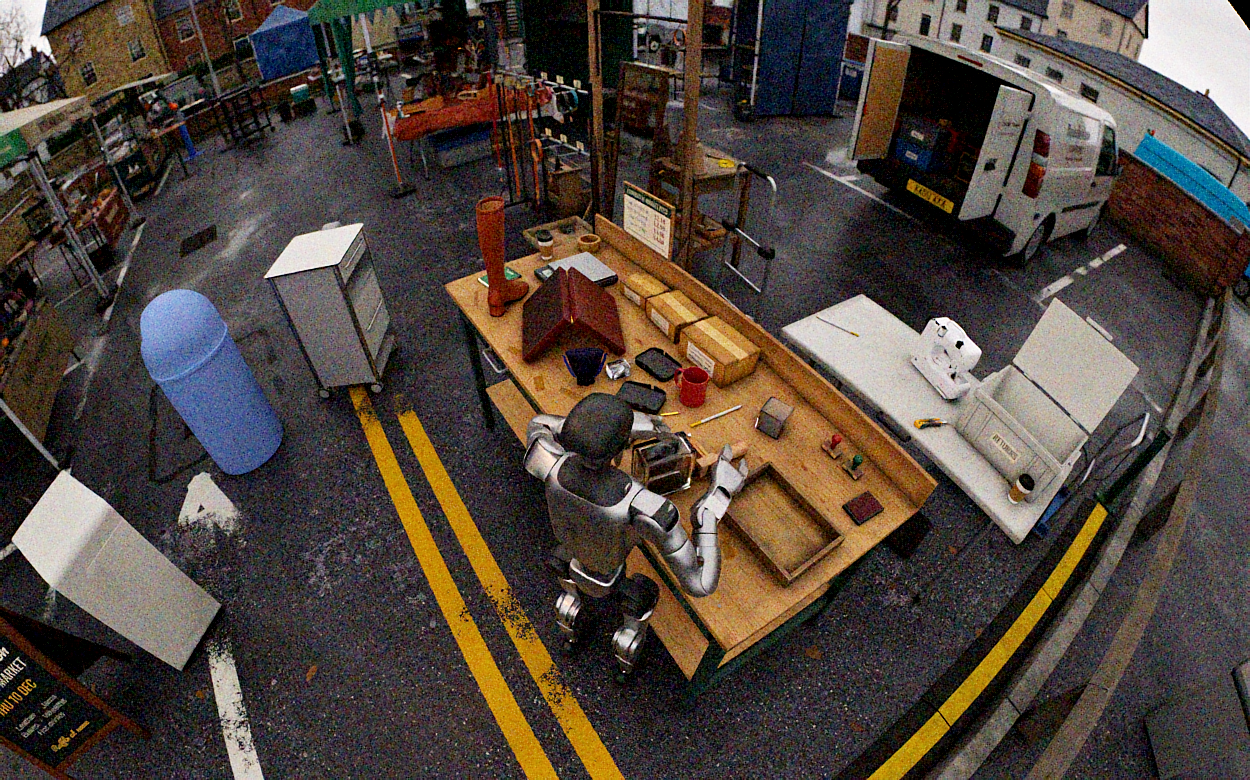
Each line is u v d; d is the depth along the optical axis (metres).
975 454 1.575
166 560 1.809
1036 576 2.027
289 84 10.093
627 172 2.628
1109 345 1.205
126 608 1.650
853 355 1.882
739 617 1.206
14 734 1.348
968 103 4.011
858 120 3.447
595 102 3.118
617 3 4.359
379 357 2.993
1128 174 4.438
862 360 1.864
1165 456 2.306
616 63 5.107
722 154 3.129
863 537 1.306
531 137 3.149
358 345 2.684
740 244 3.461
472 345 2.327
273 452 2.750
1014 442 1.419
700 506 1.164
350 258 2.423
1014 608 1.945
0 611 1.251
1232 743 0.960
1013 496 1.427
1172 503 1.852
